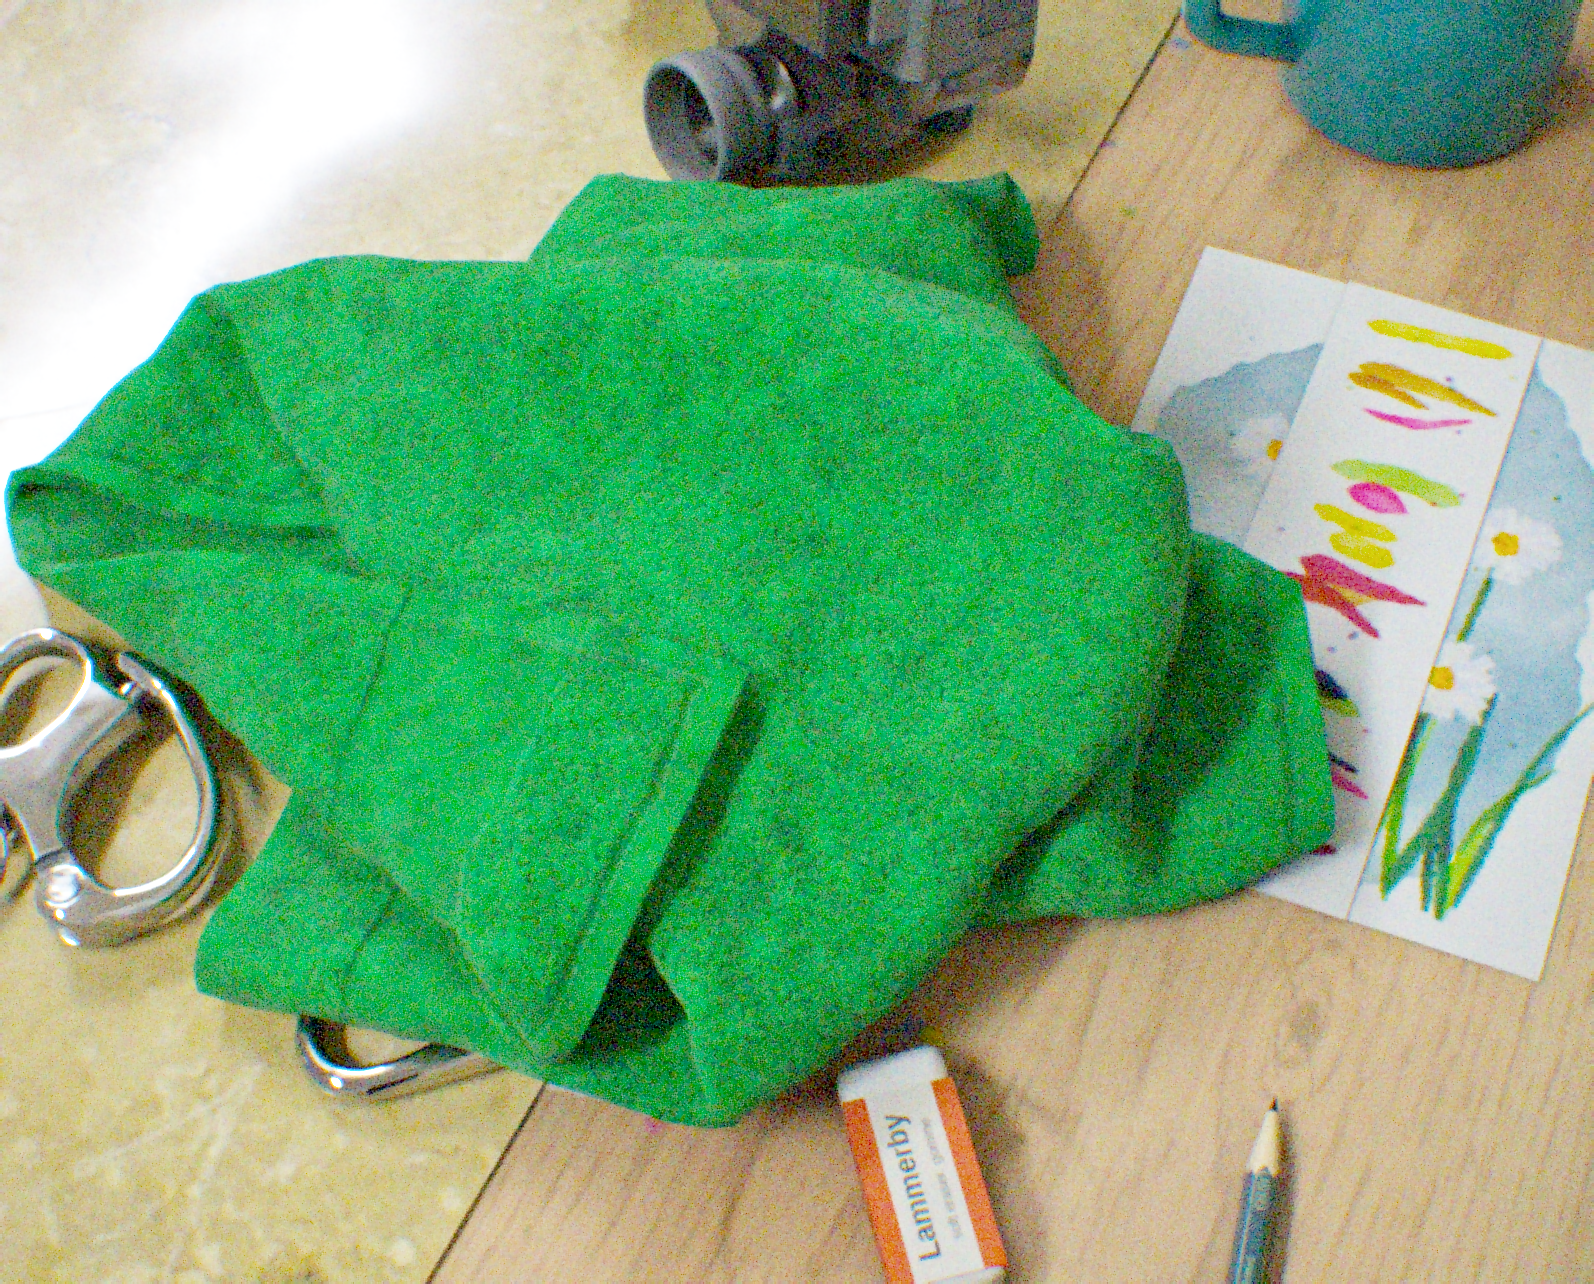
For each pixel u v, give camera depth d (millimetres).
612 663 475
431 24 662
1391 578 538
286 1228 458
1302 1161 459
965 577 489
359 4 669
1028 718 470
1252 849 486
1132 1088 470
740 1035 441
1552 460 557
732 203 567
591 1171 465
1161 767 502
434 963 468
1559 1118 462
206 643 499
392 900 482
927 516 493
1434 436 561
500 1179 464
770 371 507
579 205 580
